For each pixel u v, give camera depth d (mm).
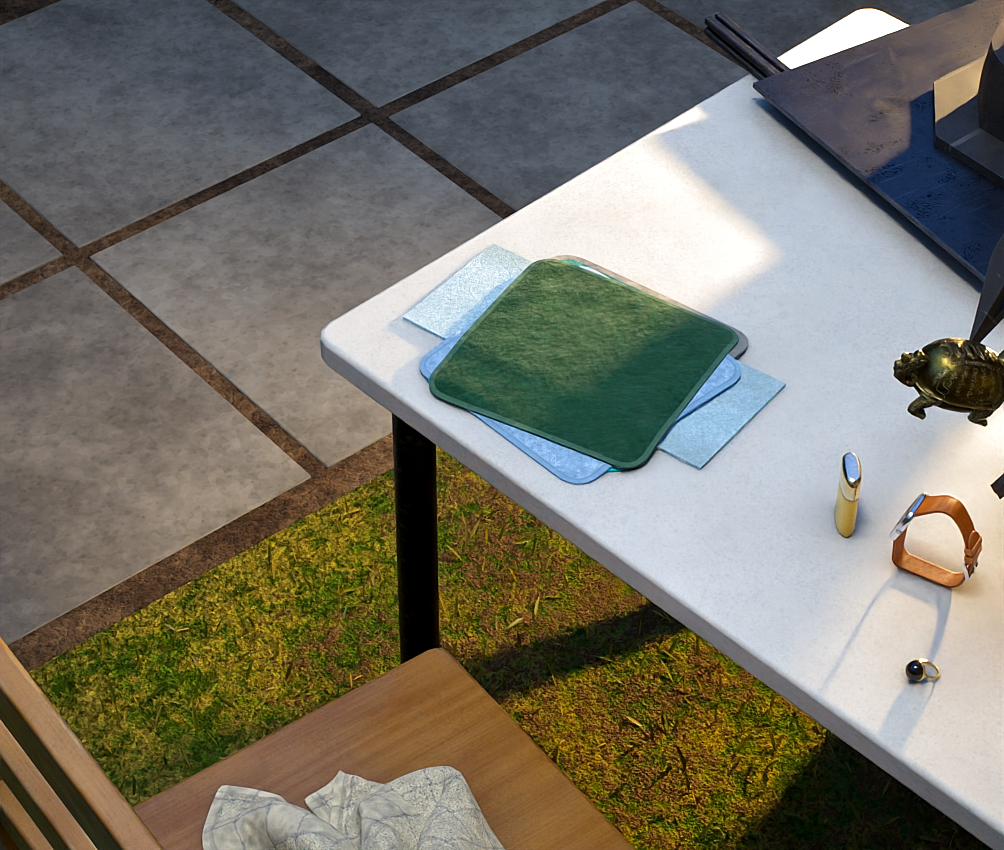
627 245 2101
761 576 1811
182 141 3415
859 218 2130
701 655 2710
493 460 1903
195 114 3463
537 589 2784
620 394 1942
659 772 2588
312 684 2677
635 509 1862
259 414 3002
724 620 1778
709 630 1785
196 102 3484
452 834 1888
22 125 3442
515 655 2709
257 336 3107
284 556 2821
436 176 3357
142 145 3408
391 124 3451
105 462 2934
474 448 1913
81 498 2888
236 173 3363
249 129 3436
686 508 1863
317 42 3596
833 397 1957
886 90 2227
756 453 1909
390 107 3481
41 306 3148
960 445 1916
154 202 3312
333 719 2058
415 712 2064
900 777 1696
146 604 2766
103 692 2668
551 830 1972
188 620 2747
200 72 3539
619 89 3511
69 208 3301
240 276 3195
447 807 1928
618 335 1995
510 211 3304
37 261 3216
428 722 2056
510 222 2124
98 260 3219
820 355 1995
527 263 2077
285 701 2659
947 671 1742
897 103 2212
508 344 1986
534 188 3338
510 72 3542
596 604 2767
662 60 3566
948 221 2084
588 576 2799
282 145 3409
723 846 2516
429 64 3555
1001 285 1554
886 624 1776
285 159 3389
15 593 2774
